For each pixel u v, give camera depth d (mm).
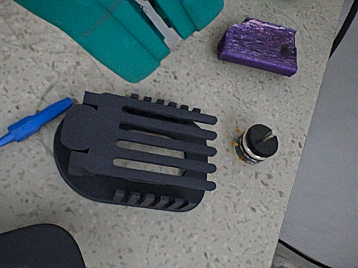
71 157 142
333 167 629
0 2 193
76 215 160
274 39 228
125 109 187
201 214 181
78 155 144
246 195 194
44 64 187
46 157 167
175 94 207
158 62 62
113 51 53
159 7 54
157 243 167
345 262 1007
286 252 1160
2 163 159
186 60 221
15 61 182
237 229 184
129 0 52
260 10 265
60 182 164
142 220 169
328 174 656
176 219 175
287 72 232
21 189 157
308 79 251
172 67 214
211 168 162
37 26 195
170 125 164
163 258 165
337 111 505
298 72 251
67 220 158
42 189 160
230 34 217
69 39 198
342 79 452
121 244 162
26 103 174
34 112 174
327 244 953
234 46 215
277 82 239
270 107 228
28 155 164
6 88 174
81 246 156
